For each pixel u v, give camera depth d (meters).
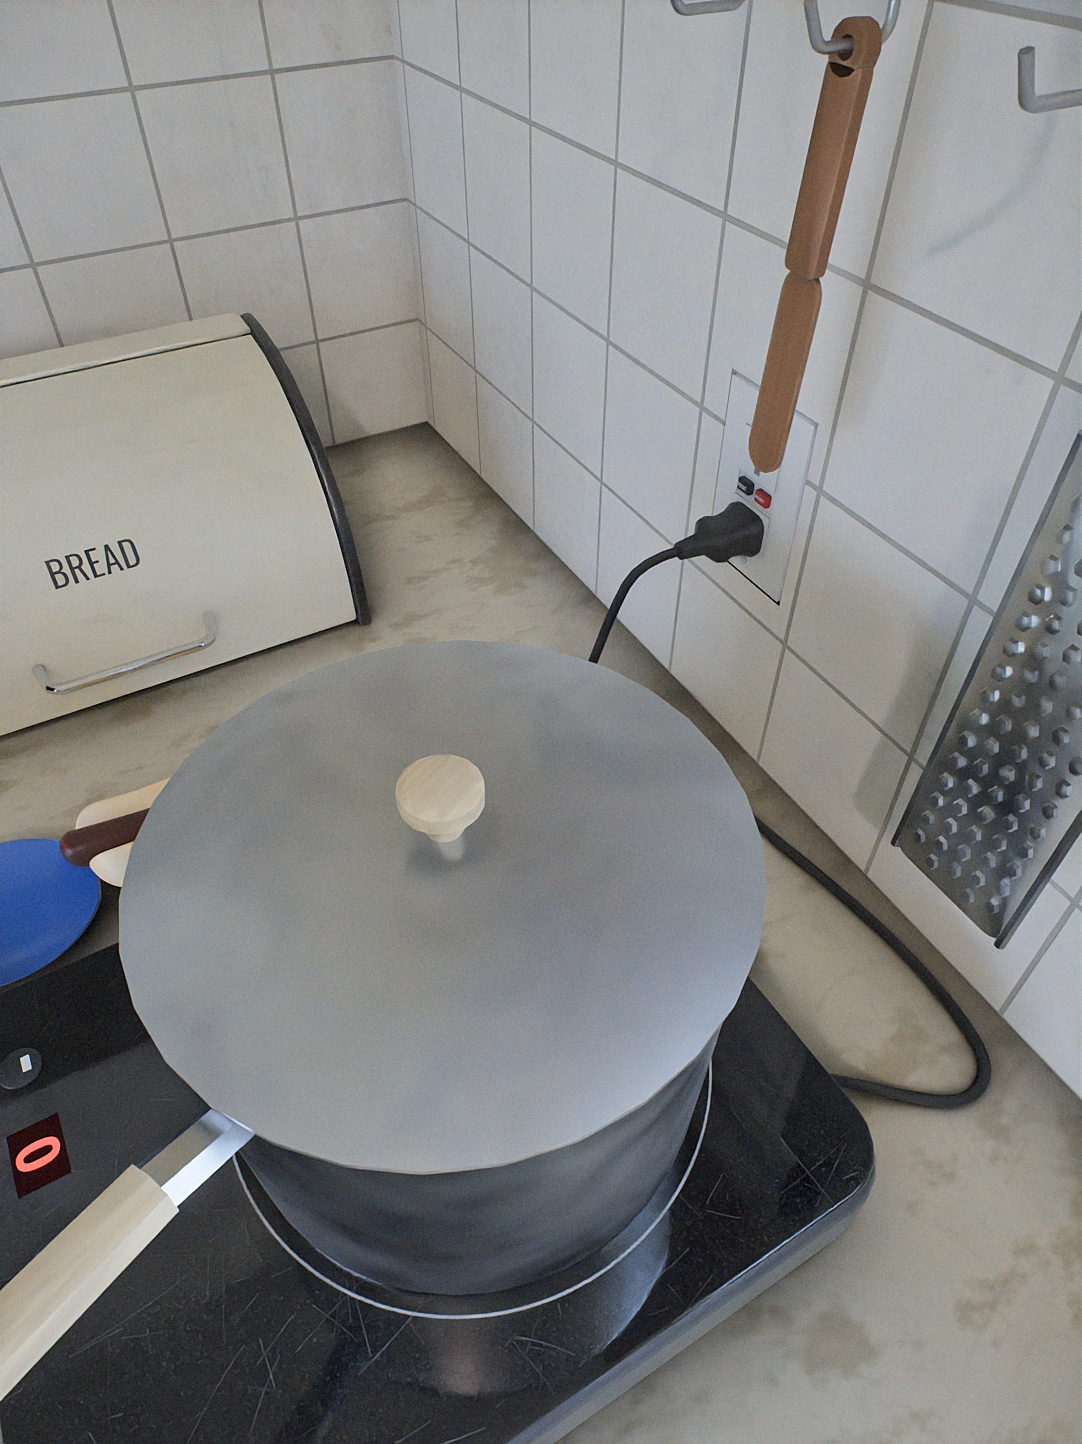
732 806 0.357
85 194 0.746
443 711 0.384
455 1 0.675
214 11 0.714
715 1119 0.430
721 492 0.596
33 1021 0.465
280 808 0.349
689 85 0.498
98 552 0.669
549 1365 0.364
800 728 0.609
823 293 0.466
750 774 0.663
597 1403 0.379
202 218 0.796
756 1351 0.422
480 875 0.326
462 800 0.318
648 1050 0.289
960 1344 0.423
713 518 0.572
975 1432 0.401
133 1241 0.257
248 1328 0.373
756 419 0.439
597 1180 0.322
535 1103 0.277
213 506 0.696
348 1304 0.379
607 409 0.684
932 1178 0.473
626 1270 0.387
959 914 0.536
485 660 0.412
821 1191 0.408
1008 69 0.350
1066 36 0.328
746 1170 0.414
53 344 0.801
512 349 0.784
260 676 0.736
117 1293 0.382
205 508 0.694
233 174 0.787
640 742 0.374
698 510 0.626
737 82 0.468
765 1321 0.430
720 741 0.685
